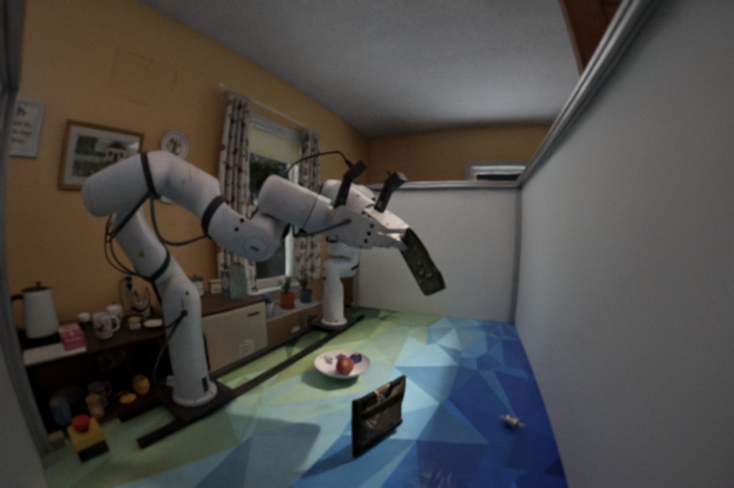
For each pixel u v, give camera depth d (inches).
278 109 81.48
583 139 16.72
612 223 13.10
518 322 45.71
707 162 4.76
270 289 83.99
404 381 21.33
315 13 50.28
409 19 52.09
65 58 25.05
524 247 45.28
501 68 67.43
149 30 38.39
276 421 22.09
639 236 9.94
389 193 25.72
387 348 40.90
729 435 2.89
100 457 11.97
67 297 32.31
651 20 5.55
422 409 24.71
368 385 29.79
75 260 33.92
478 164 118.06
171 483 12.38
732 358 3.51
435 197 57.27
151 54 40.87
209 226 16.97
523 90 77.43
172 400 20.96
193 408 20.54
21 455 5.82
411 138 133.19
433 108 102.91
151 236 19.45
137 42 36.98
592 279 16.06
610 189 13.14
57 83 25.27
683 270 6.40
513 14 43.74
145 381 35.87
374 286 64.67
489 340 42.46
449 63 69.70
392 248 62.22
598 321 14.33
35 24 18.27
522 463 15.46
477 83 78.94
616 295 12.23
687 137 5.58
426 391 28.16
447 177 126.17
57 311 30.32
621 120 10.53
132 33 35.21
